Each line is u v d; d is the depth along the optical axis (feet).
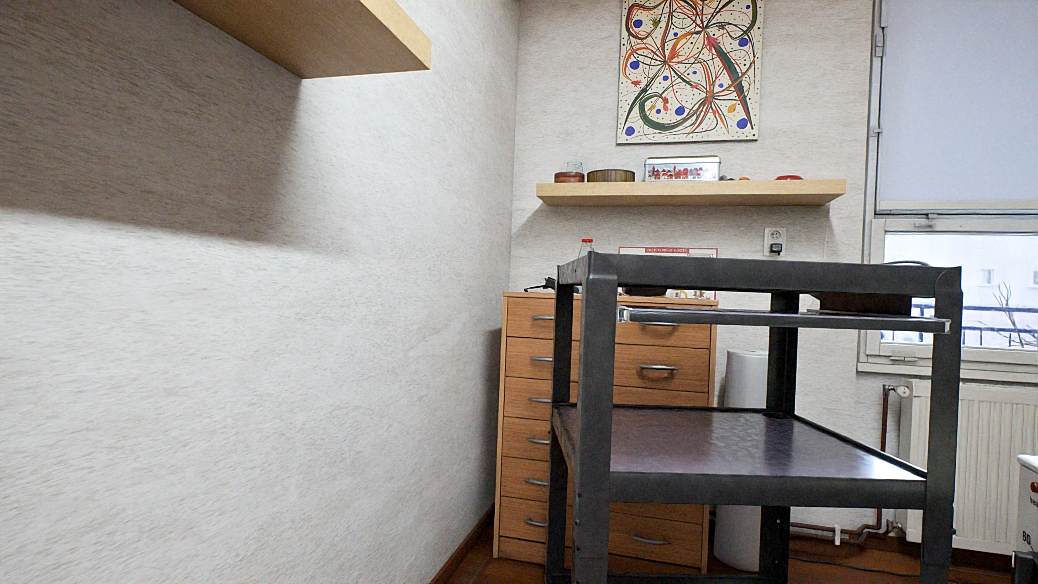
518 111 7.795
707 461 3.335
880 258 6.809
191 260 2.506
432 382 5.271
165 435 2.410
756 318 2.860
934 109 6.550
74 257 2.006
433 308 5.223
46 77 1.891
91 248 2.064
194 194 2.508
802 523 6.725
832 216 6.737
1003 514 6.216
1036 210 6.418
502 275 7.467
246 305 2.852
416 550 5.066
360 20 2.465
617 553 5.936
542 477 6.157
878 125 6.890
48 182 1.911
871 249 6.837
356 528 4.013
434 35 4.994
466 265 6.064
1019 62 6.328
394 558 4.634
